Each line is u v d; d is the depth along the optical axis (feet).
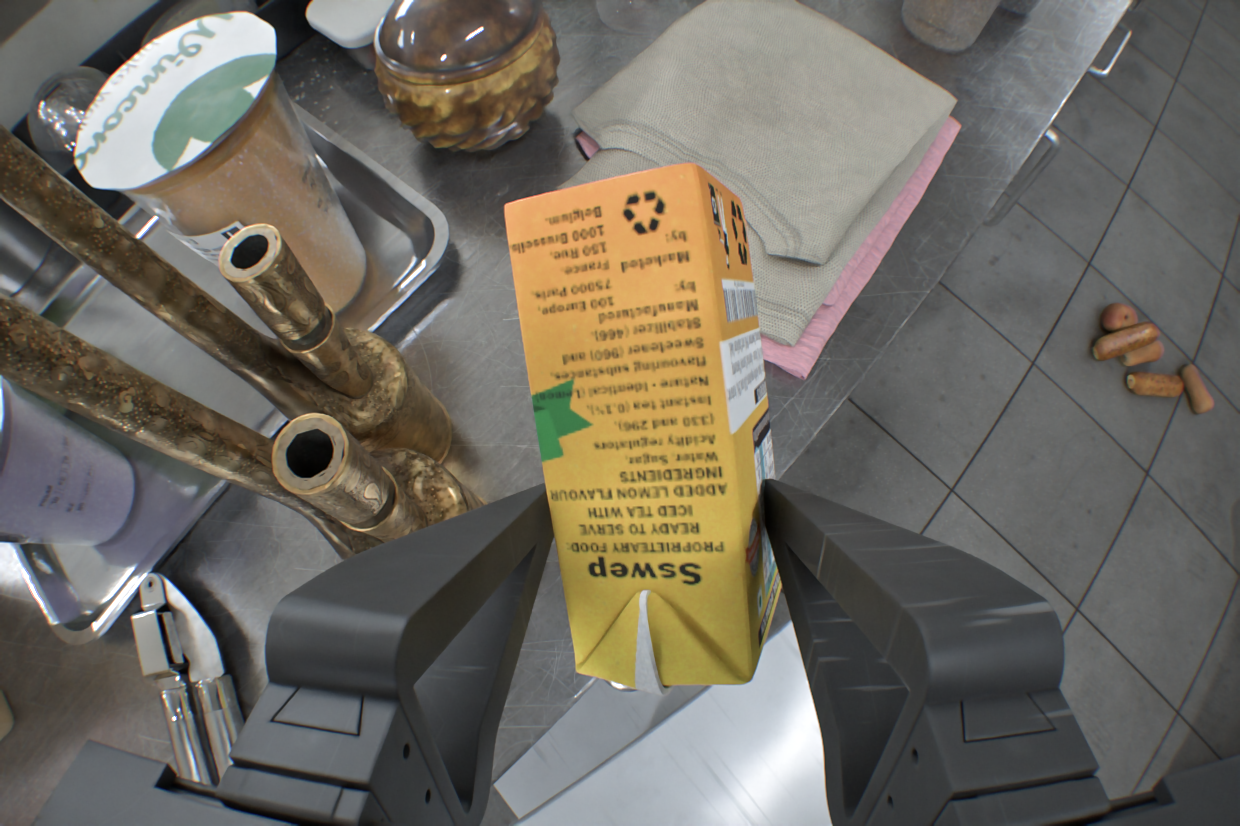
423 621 0.256
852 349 1.099
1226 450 3.893
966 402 4.116
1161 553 3.696
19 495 0.740
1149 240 4.505
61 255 1.264
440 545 0.328
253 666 0.966
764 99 1.199
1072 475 3.917
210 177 0.688
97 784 0.190
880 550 0.298
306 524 1.039
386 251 1.188
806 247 1.063
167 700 0.876
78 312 1.191
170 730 0.864
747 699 1.373
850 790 0.295
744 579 0.390
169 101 0.663
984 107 1.281
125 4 1.347
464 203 1.226
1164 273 4.400
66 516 0.860
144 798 0.188
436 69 0.988
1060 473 3.927
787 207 1.128
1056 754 0.183
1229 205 4.638
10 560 1.031
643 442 0.394
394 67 1.003
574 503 0.422
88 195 1.213
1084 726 3.383
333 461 0.476
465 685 0.347
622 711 3.581
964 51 1.343
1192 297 4.322
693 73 1.199
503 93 1.050
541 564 0.442
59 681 0.954
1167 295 4.333
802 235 1.081
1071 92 1.306
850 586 0.294
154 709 0.941
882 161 1.118
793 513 0.390
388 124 1.307
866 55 1.210
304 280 0.597
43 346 0.282
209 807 0.189
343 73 1.374
